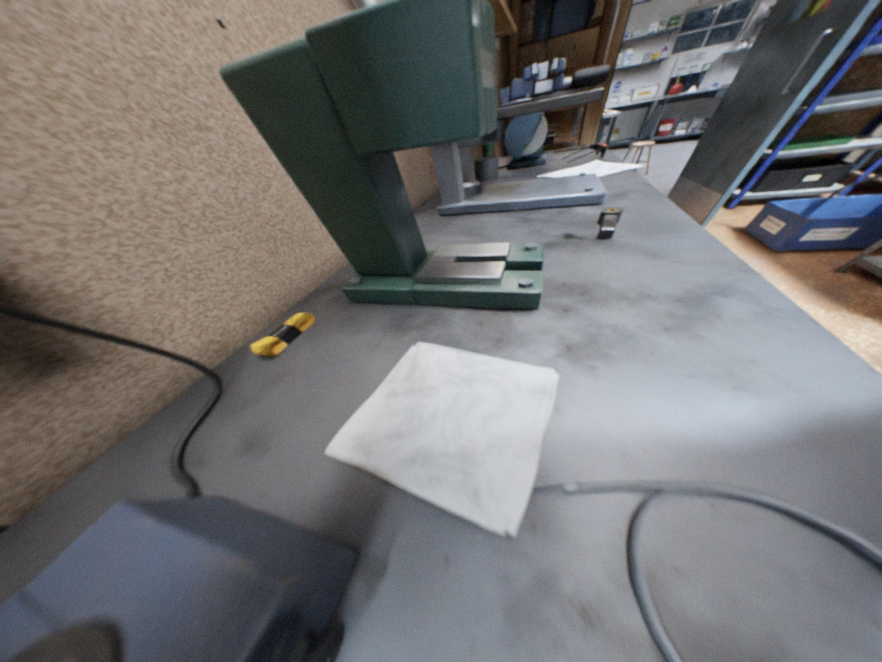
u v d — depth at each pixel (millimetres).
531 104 473
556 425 198
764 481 153
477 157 1421
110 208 229
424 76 167
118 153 230
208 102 285
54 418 214
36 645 96
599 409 203
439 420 207
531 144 988
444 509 165
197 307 298
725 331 245
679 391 205
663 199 549
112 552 119
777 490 149
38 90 190
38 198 196
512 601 130
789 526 136
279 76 189
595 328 274
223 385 290
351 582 145
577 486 160
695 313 270
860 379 191
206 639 93
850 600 115
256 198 345
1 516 197
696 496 152
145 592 106
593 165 919
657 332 257
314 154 235
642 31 4200
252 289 354
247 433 234
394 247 317
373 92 180
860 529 132
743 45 4045
